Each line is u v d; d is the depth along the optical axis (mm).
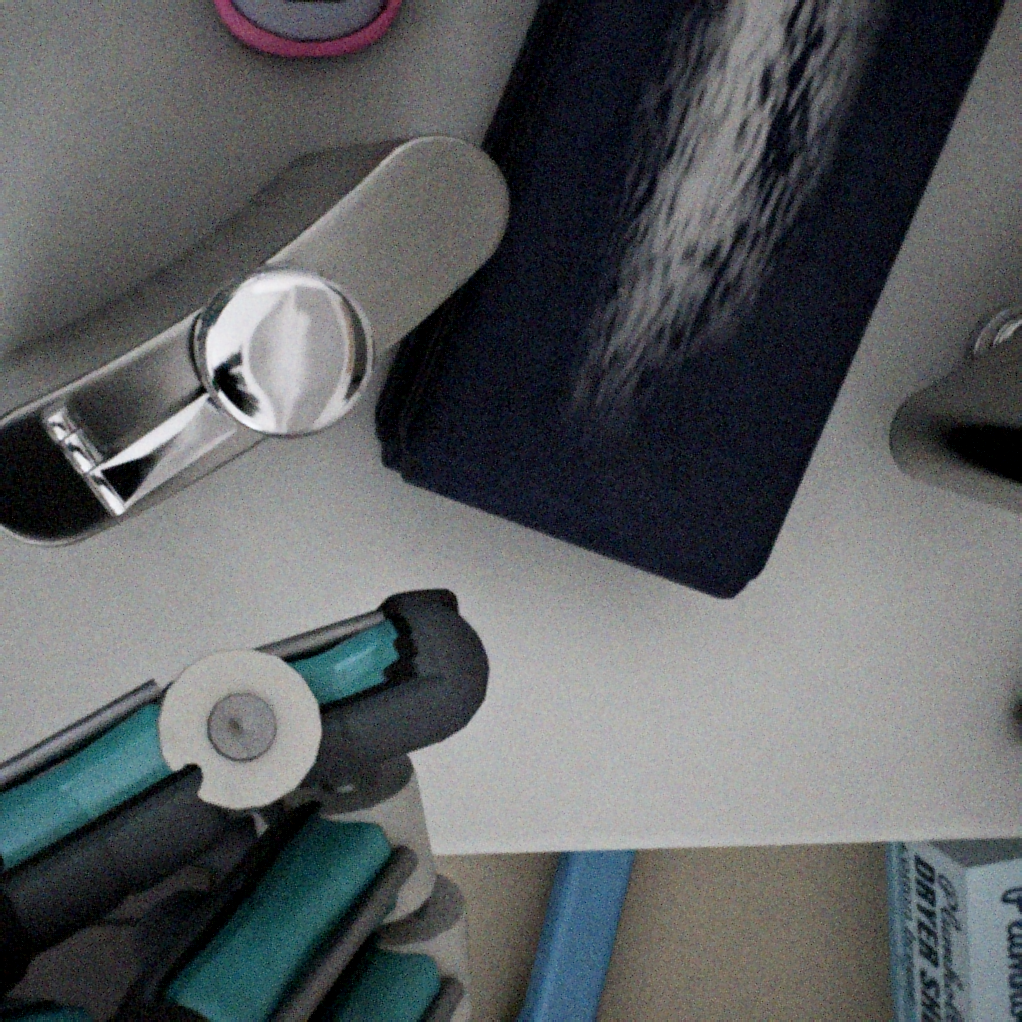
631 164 359
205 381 259
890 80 369
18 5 366
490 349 358
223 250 327
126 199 378
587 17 352
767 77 362
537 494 367
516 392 361
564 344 362
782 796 442
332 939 123
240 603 399
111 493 264
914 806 452
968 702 450
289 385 258
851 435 429
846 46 365
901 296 426
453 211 276
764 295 371
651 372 367
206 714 119
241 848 158
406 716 124
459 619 128
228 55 378
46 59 369
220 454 274
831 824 447
